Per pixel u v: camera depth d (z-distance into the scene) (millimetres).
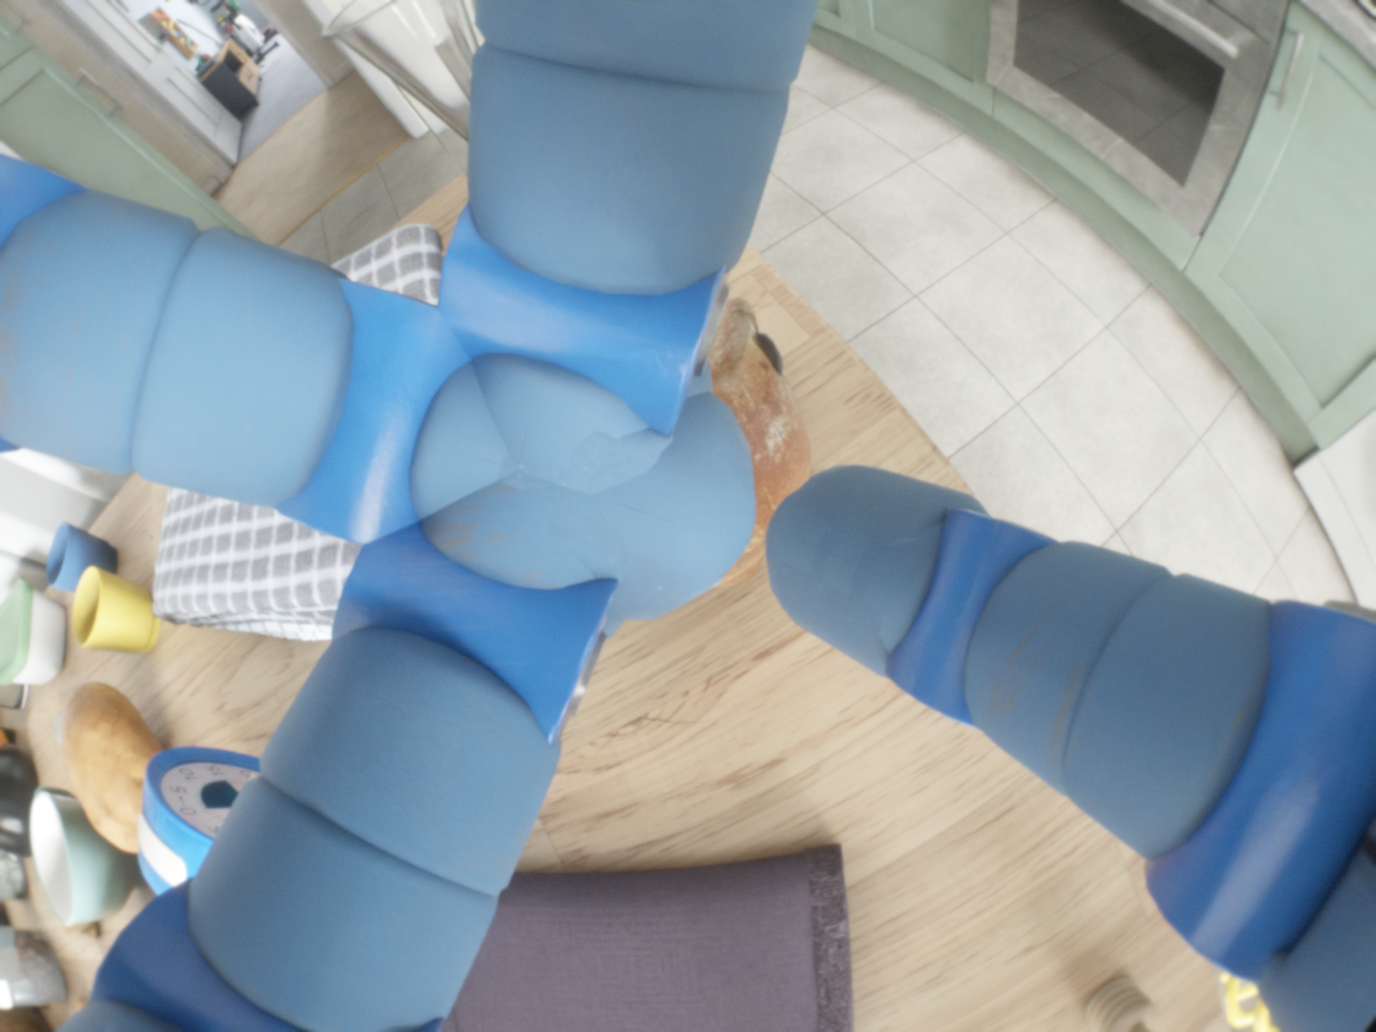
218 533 194
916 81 1278
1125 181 785
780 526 61
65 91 721
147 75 2400
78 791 198
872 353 1137
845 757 155
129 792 204
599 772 180
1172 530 759
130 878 220
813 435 196
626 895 148
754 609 183
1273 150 377
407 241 198
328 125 2710
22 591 322
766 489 124
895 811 142
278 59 4241
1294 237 423
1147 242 862
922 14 1007
